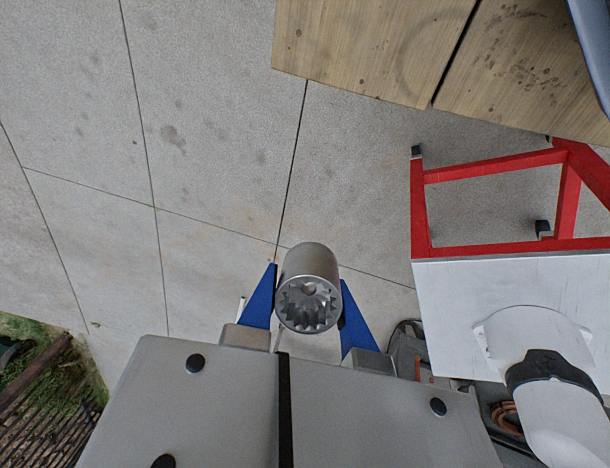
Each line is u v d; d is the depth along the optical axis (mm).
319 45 323
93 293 2174
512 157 890
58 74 1294
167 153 1384
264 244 1565
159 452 95
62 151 1515
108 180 1555
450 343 790
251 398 112
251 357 123
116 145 1424
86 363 2784
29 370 2345
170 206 1562
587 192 1089
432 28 296
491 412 1618
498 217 1202
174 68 1165
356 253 1460
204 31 1072
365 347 158
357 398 125
